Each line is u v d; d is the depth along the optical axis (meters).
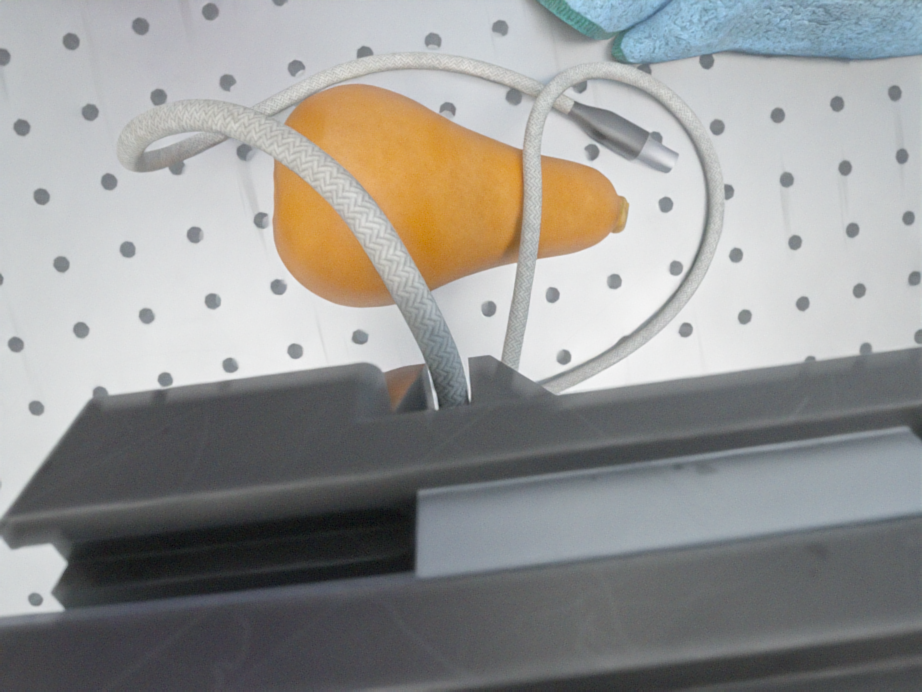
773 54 0.212
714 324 0.235
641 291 0.231
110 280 0.215
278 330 0.222
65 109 0.206
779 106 0.225
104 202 0.211
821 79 0.225
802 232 0.232
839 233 0.233
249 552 0.054
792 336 0.238
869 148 0.230
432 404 0.106
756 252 0.232
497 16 0.213
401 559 0.052
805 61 0.223
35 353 0.216
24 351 0.216
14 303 0.213
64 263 0.219
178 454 0.051
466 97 0.216
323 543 0.054
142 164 0.145
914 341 0.242
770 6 0.186
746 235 0.231
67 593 0.053
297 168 0.090
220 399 0.057
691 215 0.228
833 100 0.231
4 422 0.219
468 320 0.227
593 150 0.228
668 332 0.234
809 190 0.230
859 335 0.240
